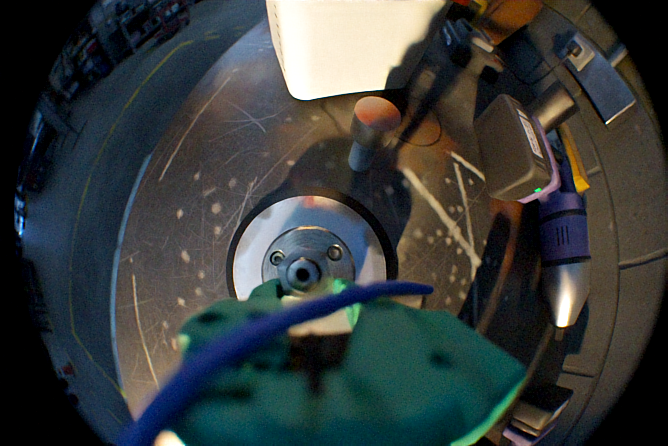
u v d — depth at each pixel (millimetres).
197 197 147
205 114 168
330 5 83
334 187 165
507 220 185
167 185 145
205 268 134
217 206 148
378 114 110
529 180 128
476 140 207
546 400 88
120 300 106
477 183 189
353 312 75
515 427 98
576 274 111
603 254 140
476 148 203
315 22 95
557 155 168
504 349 147
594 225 173
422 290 62
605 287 117
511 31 307
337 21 99
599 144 147
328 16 93
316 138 175
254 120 172
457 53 236
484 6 412
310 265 80
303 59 128
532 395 117
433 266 160
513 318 157
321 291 91
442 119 206
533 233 189
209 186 151
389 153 181
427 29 116
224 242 142
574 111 104
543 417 64
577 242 117
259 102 179
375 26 109
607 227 137
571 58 129
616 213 115
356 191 167
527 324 157
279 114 177
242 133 167
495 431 111
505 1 224
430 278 157
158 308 117
